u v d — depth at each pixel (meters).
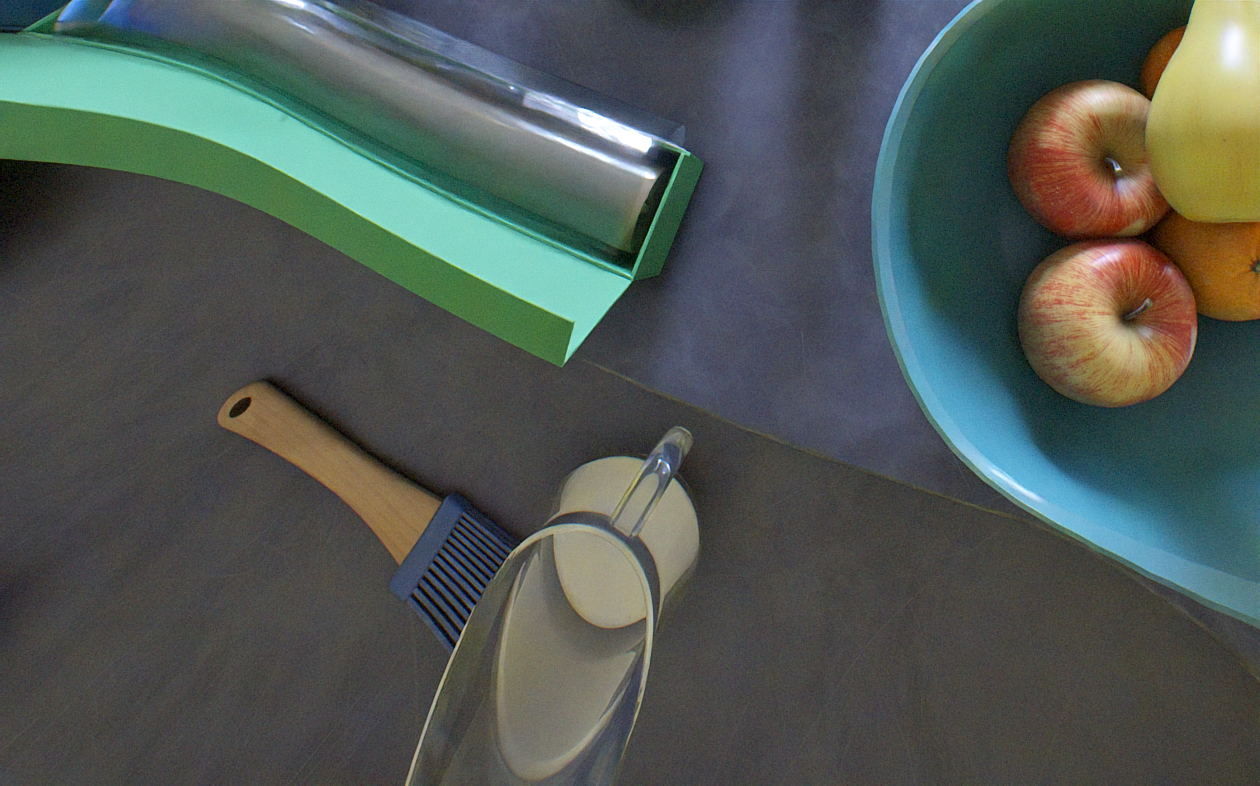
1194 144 0.251
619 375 0.341
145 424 0.422
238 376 0.426
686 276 0.357
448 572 0.384
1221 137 0.244
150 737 0.389
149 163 0.254
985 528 0.399
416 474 0.406
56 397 0.430
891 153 0.288
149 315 0.440
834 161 0.376
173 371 0.429
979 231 0.345
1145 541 0.242
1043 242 0.351
